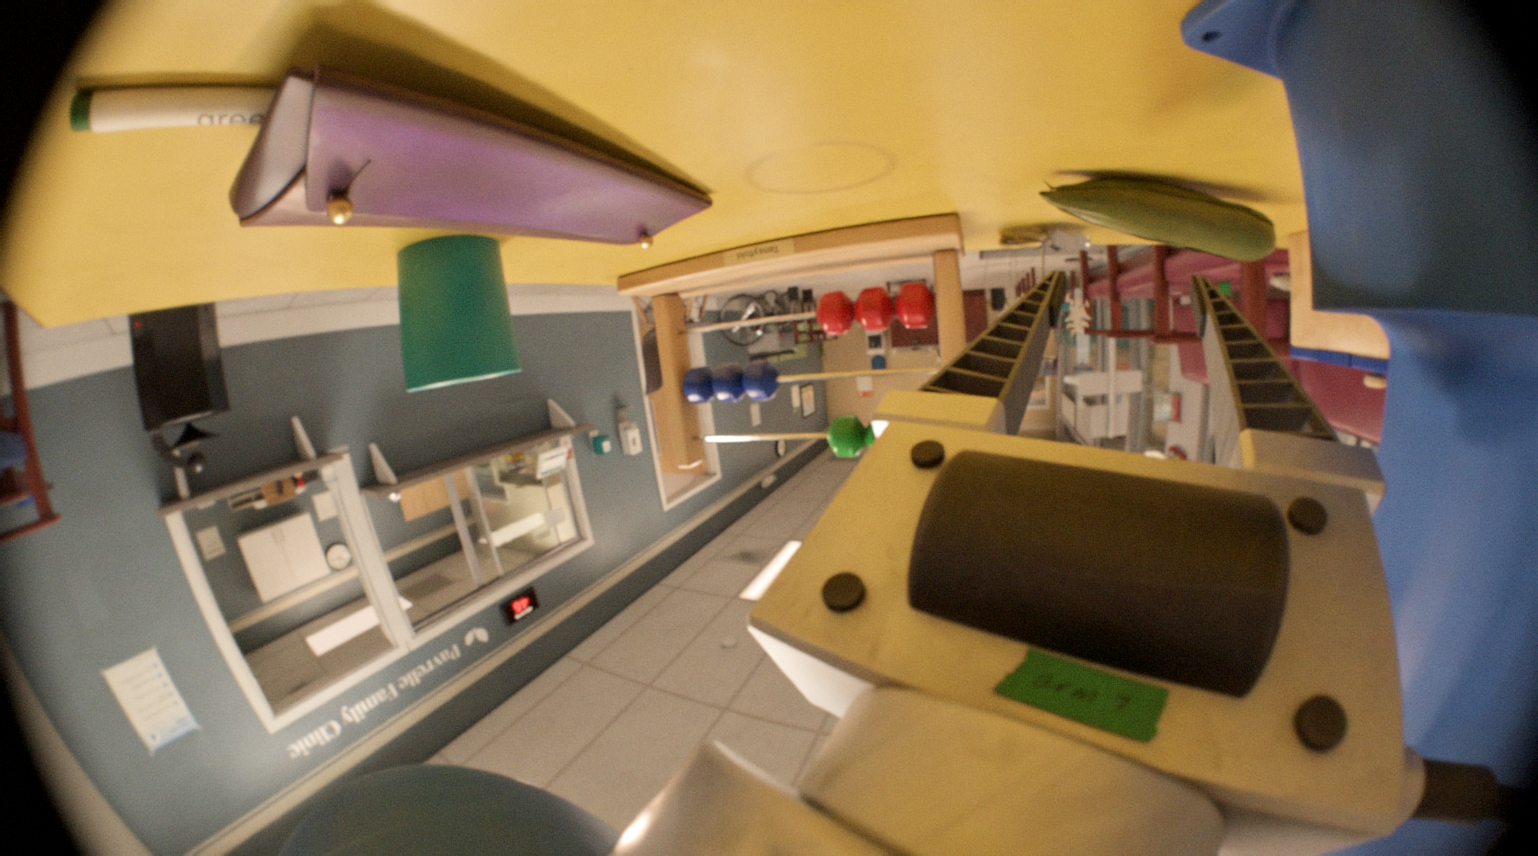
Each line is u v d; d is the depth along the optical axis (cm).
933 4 7.6
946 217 28.2
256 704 120.0
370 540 192.7
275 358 145.7
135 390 83.0
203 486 113.6
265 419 142.6
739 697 268.6
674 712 257.2
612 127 12.5
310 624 333.1
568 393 333.6
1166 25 6.7
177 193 5.6
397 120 6.6
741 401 584.6
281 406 150.1
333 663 278.0
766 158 17.3
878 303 35.5
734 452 568.2
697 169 17.6
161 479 94.9
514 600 277.8
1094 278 204.3
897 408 10.1
